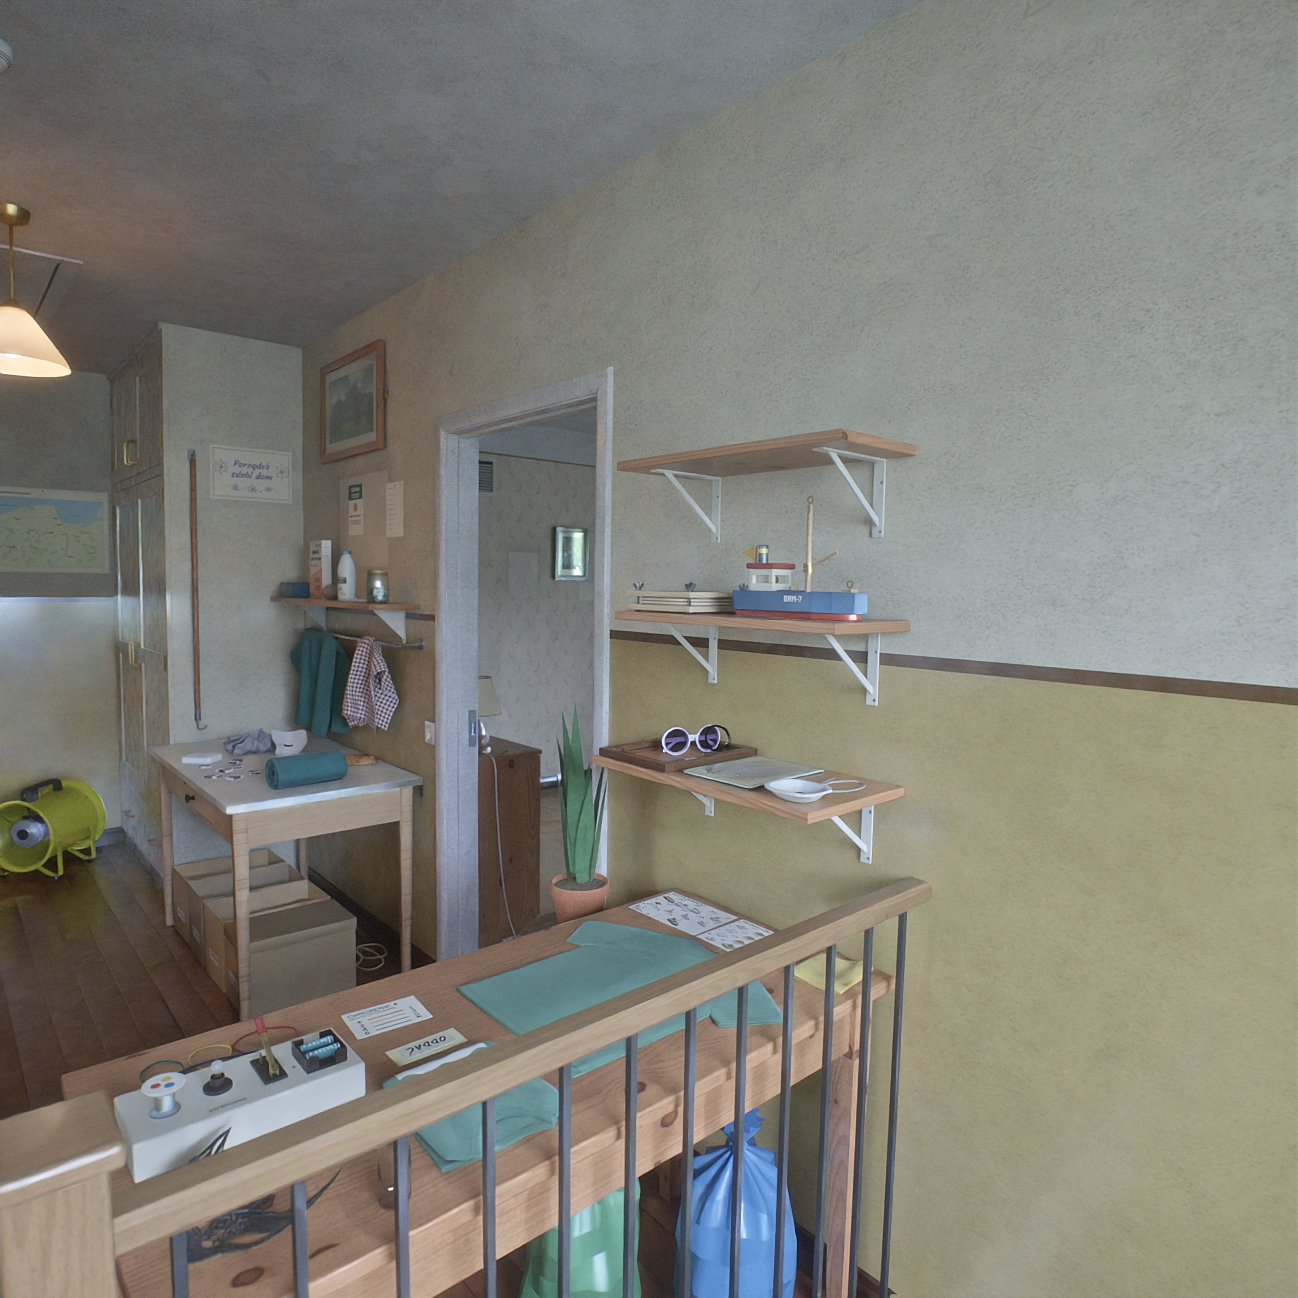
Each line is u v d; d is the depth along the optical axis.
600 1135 1.140
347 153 2.121
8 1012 2.830
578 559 6.186
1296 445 1.134
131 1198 0.732
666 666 2.115
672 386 2.063
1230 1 1.165
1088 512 1.345
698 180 1.971
